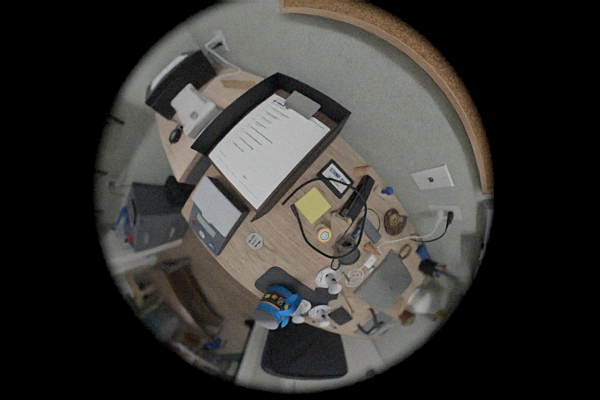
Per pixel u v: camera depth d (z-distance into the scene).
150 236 0.481
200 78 0.263
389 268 0.279
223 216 0.252
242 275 0.298
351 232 0.313
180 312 0.479
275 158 0.258
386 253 0.304
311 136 0.264
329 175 0.310
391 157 0.253
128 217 0.316
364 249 0.300
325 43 0.114
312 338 0.215
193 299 0.763
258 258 0.305
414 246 0.304
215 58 0.305
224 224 0.251
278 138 0.263
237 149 0.260
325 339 0.222
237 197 0.322
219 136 0.261
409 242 0.306
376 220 0.316
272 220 0.316
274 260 0.305
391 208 0.320
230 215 0.253
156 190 0.620
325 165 0.314
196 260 0.980
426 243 0.309
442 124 0.077
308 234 0.313
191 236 1.010
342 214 0.310
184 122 0.229
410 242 0.306
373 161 0.329
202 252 0.994
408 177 0.241
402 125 0.160
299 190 0.325
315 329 0.264
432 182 0.167
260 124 0.267
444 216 0.164
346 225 0.315
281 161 0.257
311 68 0.197
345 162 0.333
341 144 0.339
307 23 0.079
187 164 0.270
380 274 0.278
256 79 0.303
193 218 0.277
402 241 0.308
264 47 0.183
